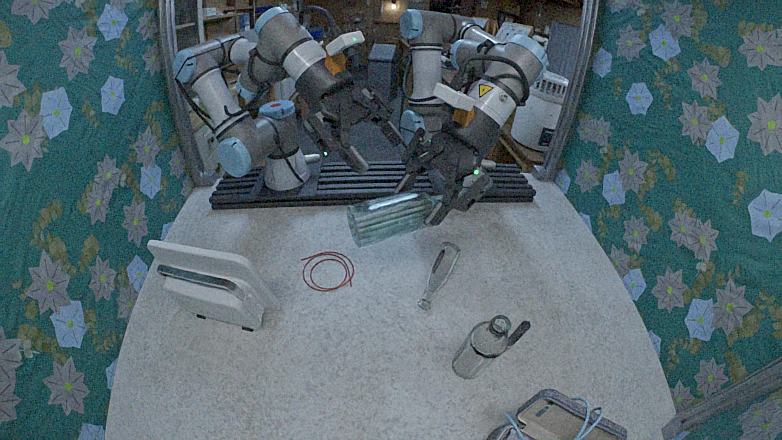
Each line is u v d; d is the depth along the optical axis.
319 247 0.597
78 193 0.246
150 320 0.392
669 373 0.312
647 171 0.455
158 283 0.464
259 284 0.380
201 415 0.287
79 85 0.192
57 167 0.180
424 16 0.465
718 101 0.199
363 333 0.455
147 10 0.309
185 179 0.678
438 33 0.493
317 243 0.605
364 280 0.541
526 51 0.292
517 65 0.281
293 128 0.608
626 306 0.486
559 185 0.839
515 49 0.298
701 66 0.213
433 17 0.472
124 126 0.371
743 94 0.131
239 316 0.378
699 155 0.286
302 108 3.109
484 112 0.320
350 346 0.435
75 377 0.153
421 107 0.565
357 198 0.704
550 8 3.840
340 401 0.359
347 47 0.294
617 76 0.492
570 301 0.510
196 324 0.416
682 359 0.286
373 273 0.555
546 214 0.730
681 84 0.289
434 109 0.564
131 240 0.425
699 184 0.296
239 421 0.301
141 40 0.339
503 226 0.681
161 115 0.515
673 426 0.200
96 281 0.288
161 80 0.477
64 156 0.196
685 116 0.305
